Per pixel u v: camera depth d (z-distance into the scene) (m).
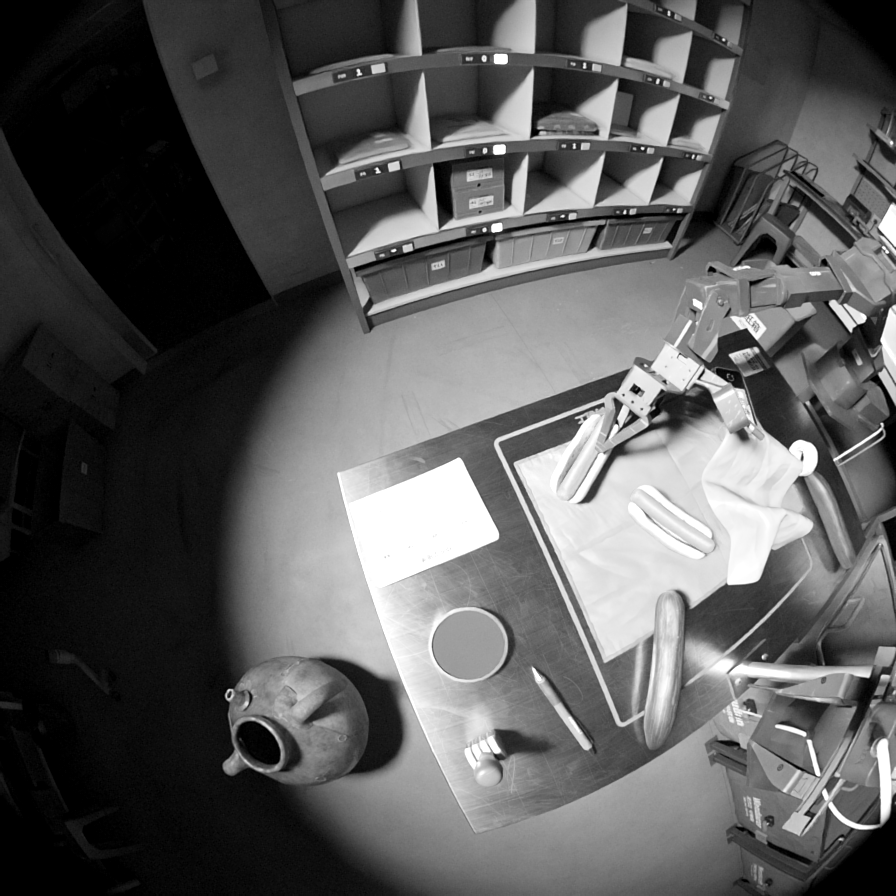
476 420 1.306
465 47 0.612
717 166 1.556
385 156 0.889
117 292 2.120
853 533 0.326
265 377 1.461
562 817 0.653
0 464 0.784
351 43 0.681
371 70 0.580
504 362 1.418
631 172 1.302
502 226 1.238
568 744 0.276
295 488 1.220
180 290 1.904
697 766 0.662
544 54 0.644
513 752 0.278
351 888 0.483
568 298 1.579
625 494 0.400
